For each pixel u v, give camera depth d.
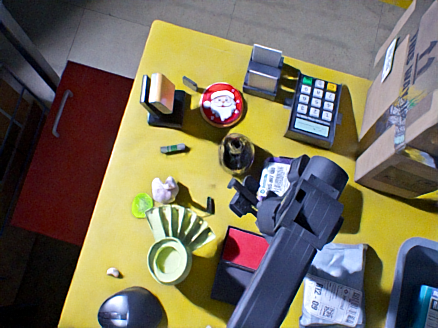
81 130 1.245
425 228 1.002
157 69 1.069
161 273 0.879
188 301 0.963
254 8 1.925
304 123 1.000
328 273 0.943
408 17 0.856
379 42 1.901
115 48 1.878
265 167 0.954
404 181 0.885
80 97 1.264
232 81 1.066
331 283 0.937
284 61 1.078
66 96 1.226
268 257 0.550
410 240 0.922
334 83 1.058
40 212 1.197
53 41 1.880
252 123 1.046
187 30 1.091
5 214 1.454
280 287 0.539
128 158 1.024
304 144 1.037
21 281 1.550
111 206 1.002
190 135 1.038
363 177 0.956
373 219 1.005
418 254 0.955
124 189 1.010
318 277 0.939
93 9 1.912
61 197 1.206
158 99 0.931
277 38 1.898
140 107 1.049
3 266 1.556
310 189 0.576
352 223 1.002
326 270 0.944
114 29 1.895
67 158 1.228
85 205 1.203
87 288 0.966
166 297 0.964
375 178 0.932
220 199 1.009
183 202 1.006
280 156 0.987
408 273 0.977
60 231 1.188
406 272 0.977
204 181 1.016
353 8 1.932
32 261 1.698
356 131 1.045
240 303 0.537
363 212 1.008
